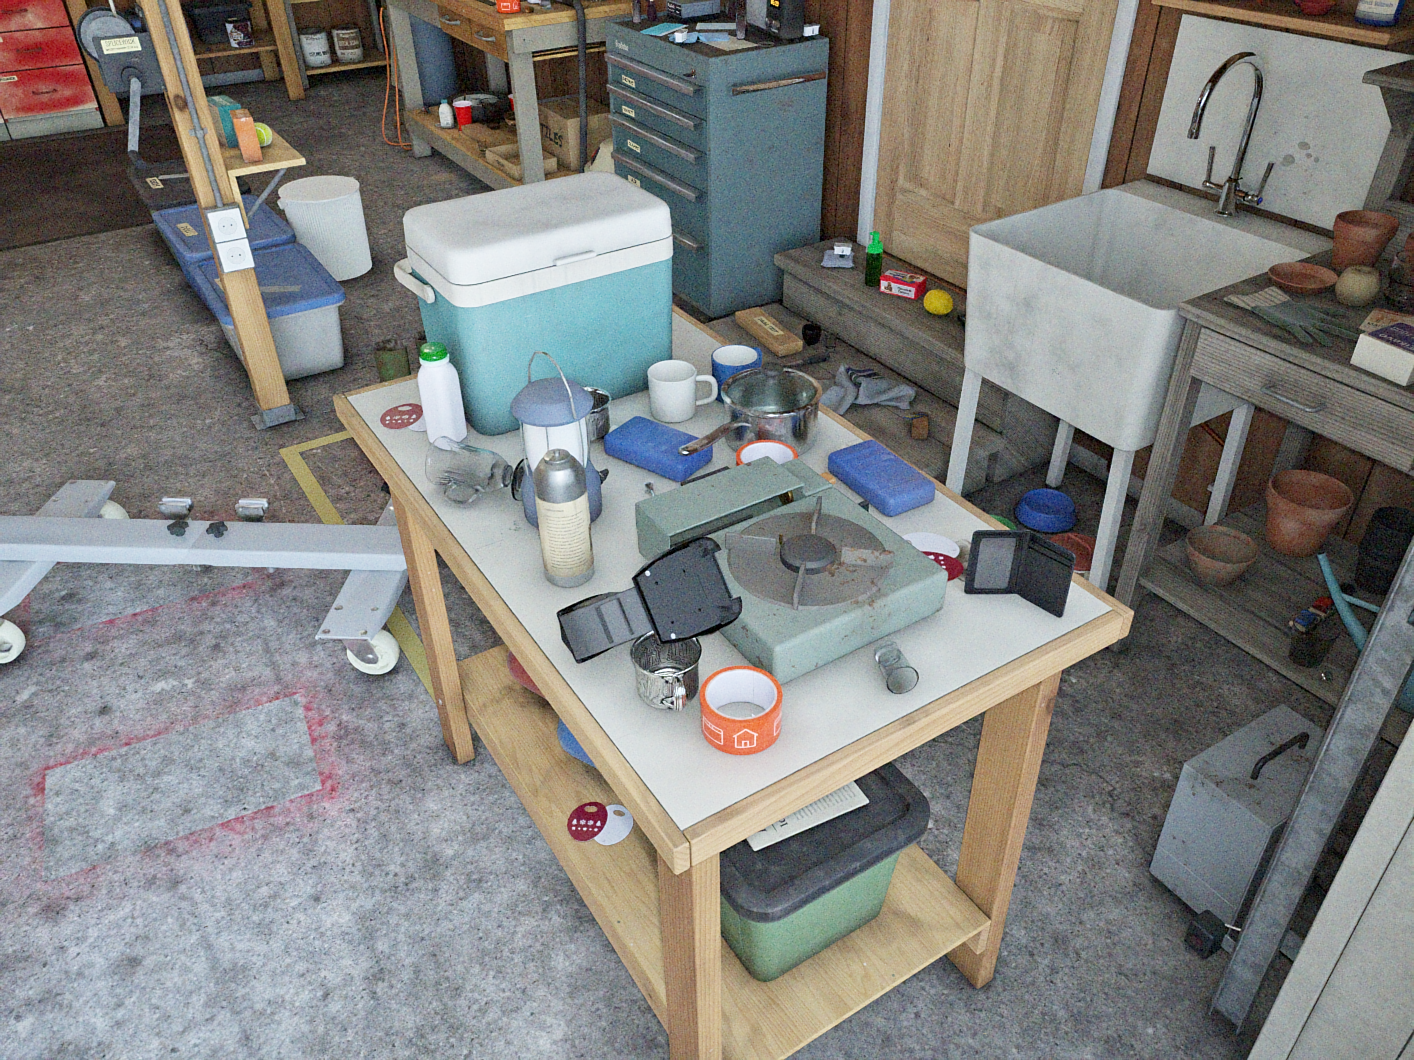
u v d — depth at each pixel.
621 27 3.775
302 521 3.122
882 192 3.643
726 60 3.423
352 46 7.063
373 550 2.667
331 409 3.644
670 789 1.207
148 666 2.641
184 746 2.429
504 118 5.555
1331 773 1.548
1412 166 2.265
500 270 1.676
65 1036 1.897
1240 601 2.420
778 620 1.315
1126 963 1.972
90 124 6.262
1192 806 1.952
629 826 1.977
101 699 2.553
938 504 1.646
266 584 2.890
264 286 3.788
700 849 1.164
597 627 1.306
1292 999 1.651
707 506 1.481
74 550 2.704
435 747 2.412
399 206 5.223
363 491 3.243
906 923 1.811
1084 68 2.838
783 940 1.659
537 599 1.477
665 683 1.273
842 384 3.270
